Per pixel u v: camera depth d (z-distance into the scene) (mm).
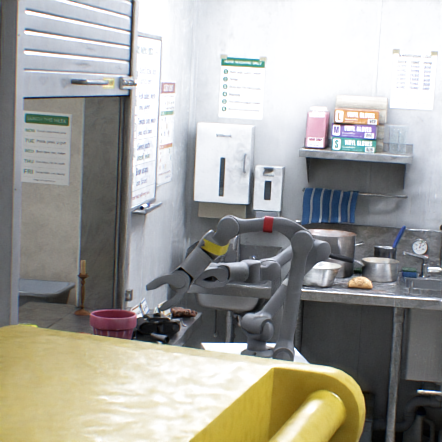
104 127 4161
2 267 2969
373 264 5222
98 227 4212
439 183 5483
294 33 5451
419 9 5384
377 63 5433
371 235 5515
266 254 5583
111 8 3824
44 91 3171
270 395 1929
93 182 4191
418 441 5449
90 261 4231
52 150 4916
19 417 1551
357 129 5234
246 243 5605
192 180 5589
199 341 5692
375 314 5594
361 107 5344
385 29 5411
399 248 5511
